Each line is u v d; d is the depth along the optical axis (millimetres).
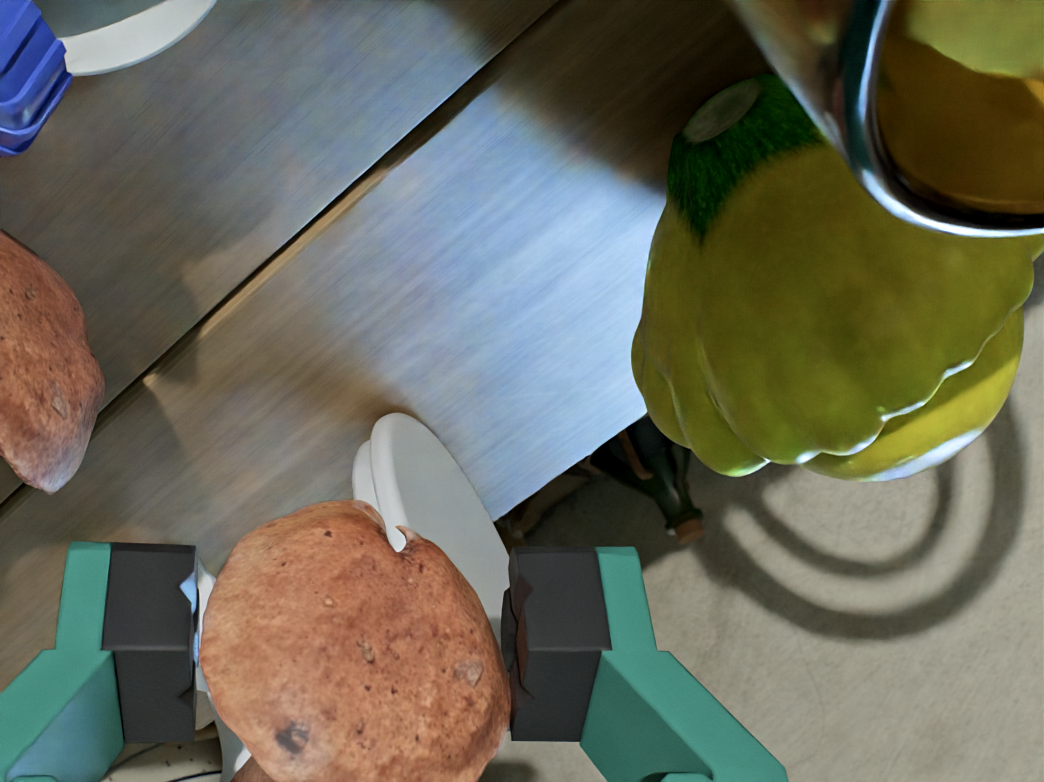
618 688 176
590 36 223
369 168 232
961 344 217
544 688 181
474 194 247
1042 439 1899
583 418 347
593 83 234
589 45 225
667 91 244
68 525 288
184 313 241
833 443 222
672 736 169
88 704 168
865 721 1990
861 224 219
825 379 218
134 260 223
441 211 247
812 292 219
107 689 171
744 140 231
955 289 216
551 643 177
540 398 328
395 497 272
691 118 247
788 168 227
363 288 258
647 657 176
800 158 227
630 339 321
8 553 287
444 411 313
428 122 227
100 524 293
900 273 215
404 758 172
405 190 238
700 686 174
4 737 158
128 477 281
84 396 192
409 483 282
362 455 288
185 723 180
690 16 229
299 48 198
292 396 281
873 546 2010
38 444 183
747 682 2091
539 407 332
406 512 272
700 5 227
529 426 339
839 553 2036
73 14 165
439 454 311
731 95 245
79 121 192
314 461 308
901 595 1982
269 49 196
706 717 170
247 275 240
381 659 175
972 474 1945
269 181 221
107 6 166
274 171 219
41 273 192
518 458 352
